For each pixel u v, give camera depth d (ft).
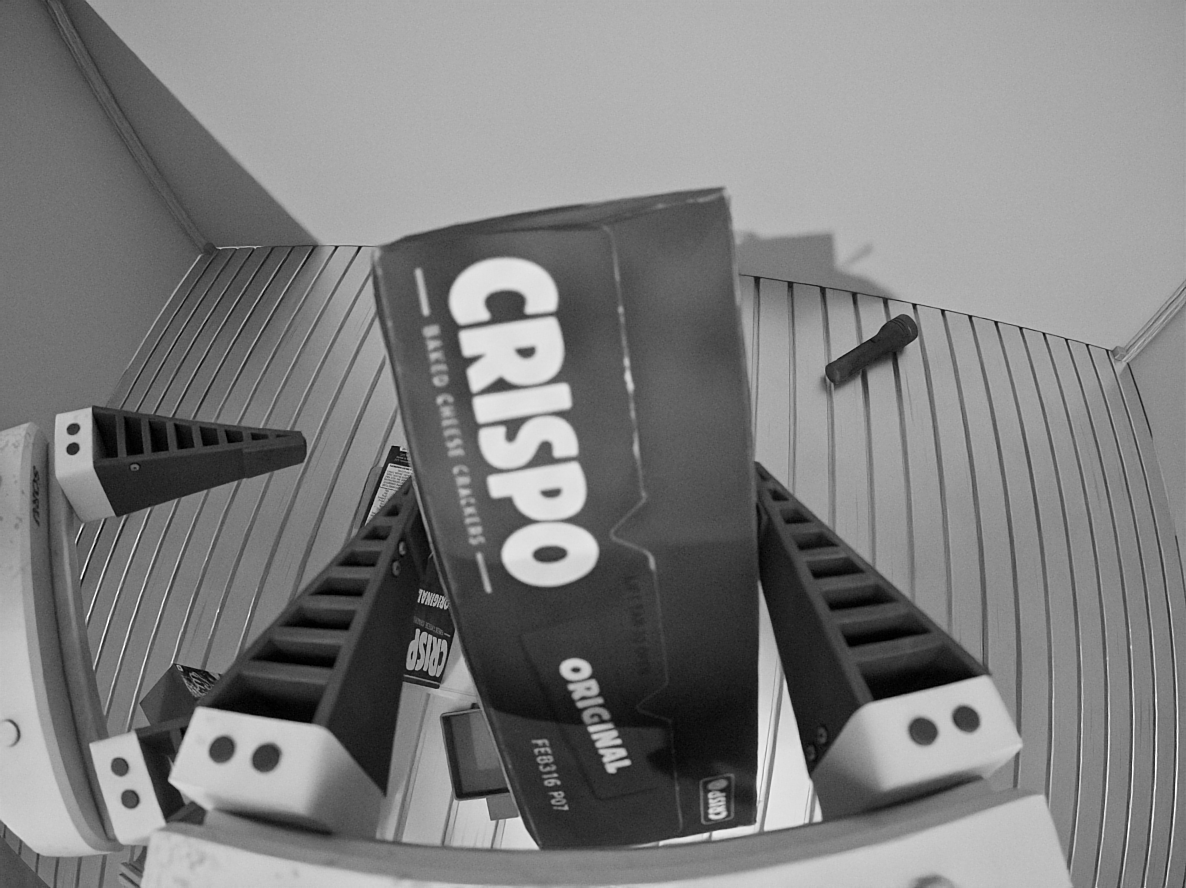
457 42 1.826
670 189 2.329
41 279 1.942
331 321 2.691
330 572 0.294
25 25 1.319
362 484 2.217
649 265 0.285
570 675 0.349
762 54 1.685
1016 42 1.316
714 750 0.380
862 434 2.220
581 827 0.399
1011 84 1.460
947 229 2.129
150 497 0.434
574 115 2.075
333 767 0.199
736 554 0.332
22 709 0.212
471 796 1.546
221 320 2.776
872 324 2.512
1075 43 1.212
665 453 0.314
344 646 0.244
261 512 2.168
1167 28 0.965
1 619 0.235
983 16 1.289
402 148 2.331
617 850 0.185
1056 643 1.692
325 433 2.351
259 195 2.683
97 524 2.153
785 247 2.479
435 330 0.287
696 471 0.317
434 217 2.709
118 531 2.134
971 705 0.196
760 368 2.408
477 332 0.289
